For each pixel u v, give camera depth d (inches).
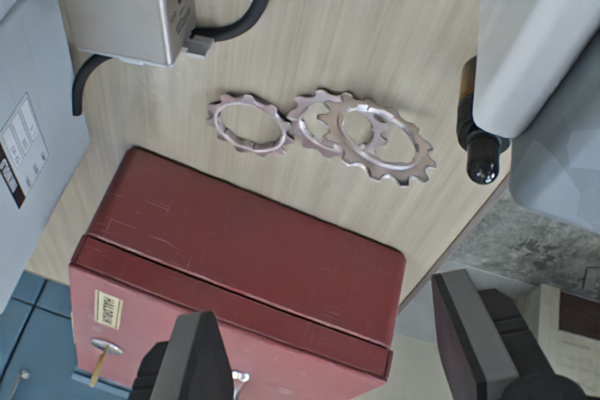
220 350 4.81
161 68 10.96
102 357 15.01
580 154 2.99
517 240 76.50
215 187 13.36
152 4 8.12
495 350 3.56
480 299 4.11
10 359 50.83
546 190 3.31
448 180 11.59
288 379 13.86
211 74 10.78
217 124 11.65
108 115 12.62
